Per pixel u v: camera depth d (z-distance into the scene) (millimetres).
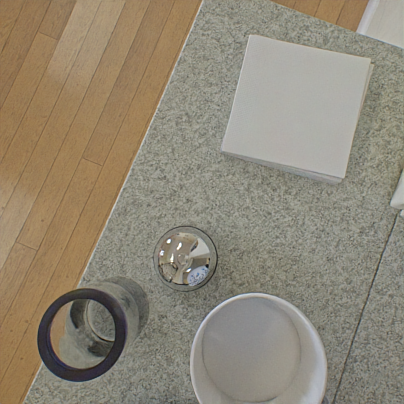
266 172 547
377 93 558
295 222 538
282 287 528
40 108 1499
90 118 1492
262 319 516
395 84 559
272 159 520
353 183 543
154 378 517
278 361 510
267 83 533
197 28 573
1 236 1443
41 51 1525
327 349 518
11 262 1432
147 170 549
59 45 1527
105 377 518
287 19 573
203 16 575
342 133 523
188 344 521
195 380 442
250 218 539
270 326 515
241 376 508
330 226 537
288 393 496
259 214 540
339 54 536
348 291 526
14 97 1505
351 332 520
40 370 520
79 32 1532
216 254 522
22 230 1445
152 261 534
